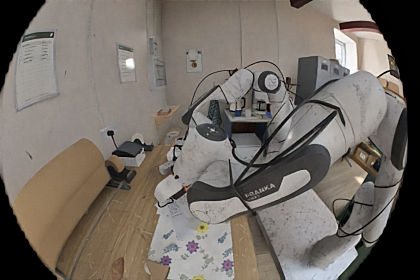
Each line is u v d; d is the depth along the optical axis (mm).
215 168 246
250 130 1995
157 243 310
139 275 197
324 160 103
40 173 163
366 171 1123
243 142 1691
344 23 777
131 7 661
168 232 352
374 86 57
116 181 571
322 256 201
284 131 570
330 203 993
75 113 424
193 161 269
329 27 1049
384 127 60
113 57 650
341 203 912
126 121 886
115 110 748
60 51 259
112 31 565
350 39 997
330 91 118
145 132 1208
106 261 205
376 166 317
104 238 283
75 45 332
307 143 112
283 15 1169
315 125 122
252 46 1465
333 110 108
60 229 148
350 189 1022
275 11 1160
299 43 1338
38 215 91
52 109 290
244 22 1312
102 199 448
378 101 55
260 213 534
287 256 300
